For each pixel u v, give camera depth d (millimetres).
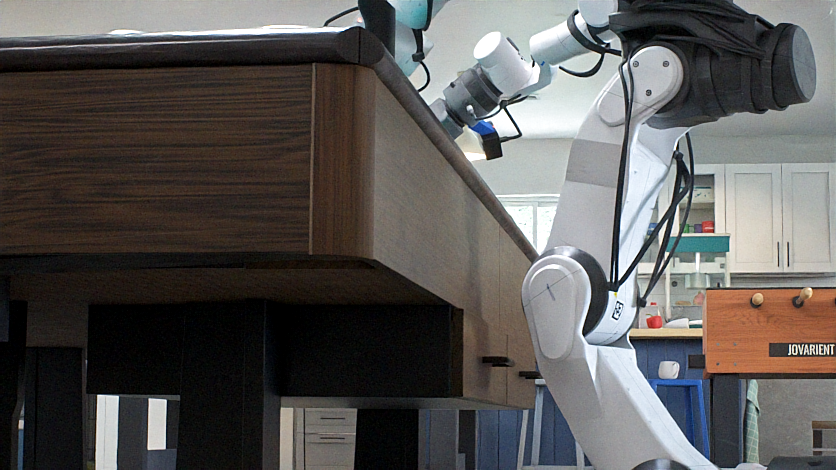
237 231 1609
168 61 1634
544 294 2422
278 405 2235
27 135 1657
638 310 2516
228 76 1630
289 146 1612
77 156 1645
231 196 1615
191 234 1616
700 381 8114
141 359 2301
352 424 10425
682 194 2485
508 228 2949
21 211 1648
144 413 6175
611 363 2417
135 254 1636
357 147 1618
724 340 5791
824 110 9976
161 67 1643
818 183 10425
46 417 3611
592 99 9751
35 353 3626
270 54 1615
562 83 9313
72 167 1645
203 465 2223
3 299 1804
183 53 1627
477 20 7904
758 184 10485
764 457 9992
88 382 2309
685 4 2375
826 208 10398
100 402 10224
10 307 2262
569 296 2400
